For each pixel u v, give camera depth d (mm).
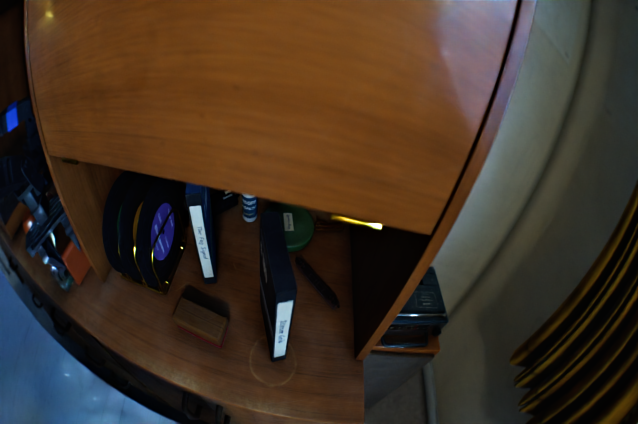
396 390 1033
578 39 245
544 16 275
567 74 327
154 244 352
